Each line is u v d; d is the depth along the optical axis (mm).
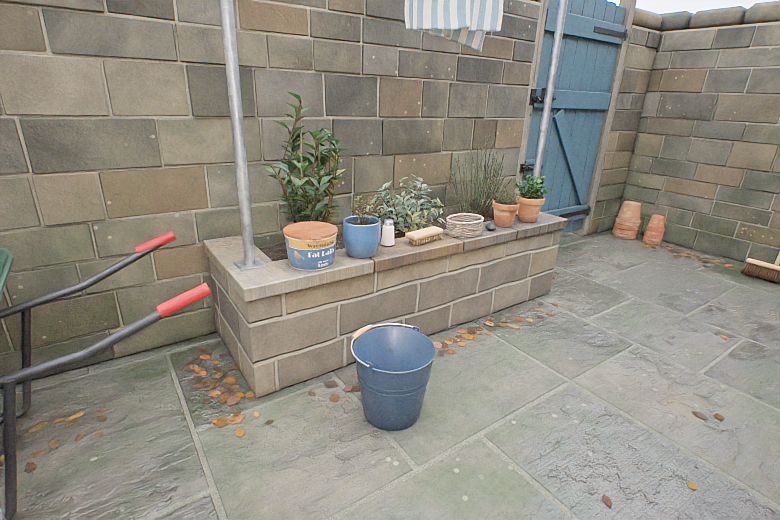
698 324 2169
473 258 1968
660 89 3302
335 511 1126
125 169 1538
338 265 1552
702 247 3262
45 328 1545
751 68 2845
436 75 2180
